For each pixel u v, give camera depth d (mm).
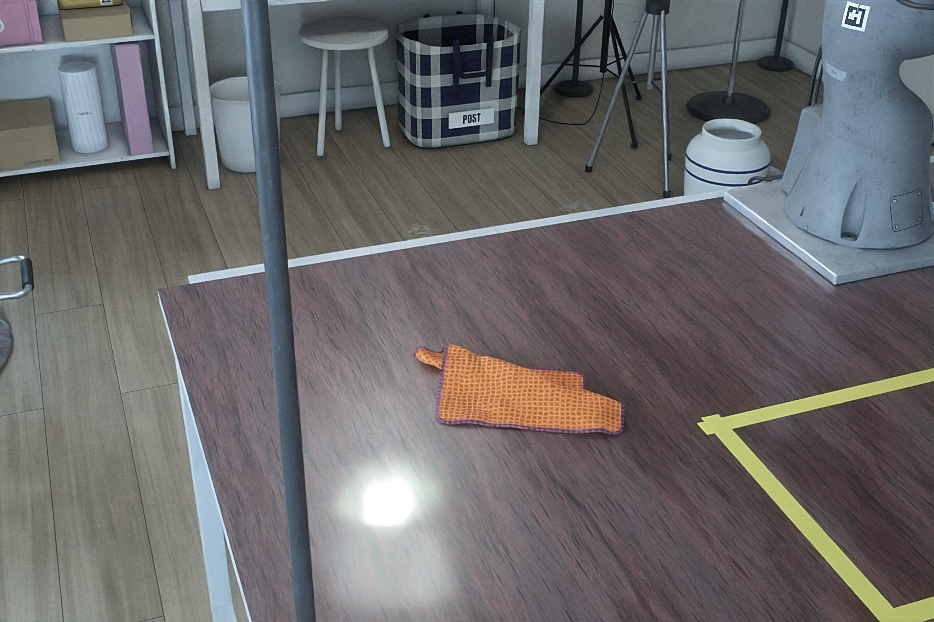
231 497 1301
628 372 1528
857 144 1762
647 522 1272
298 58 4475
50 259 3531
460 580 1192
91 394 2917
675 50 5051
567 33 4837
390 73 4643
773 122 4572
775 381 1513
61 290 3368
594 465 1358
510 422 1423
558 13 4775
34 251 3575
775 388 1499
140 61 3900
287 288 860
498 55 4192
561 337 1601
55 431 2782
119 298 3332
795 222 1867
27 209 3829
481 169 4148
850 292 1718
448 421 1425
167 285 3400
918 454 1382
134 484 2615
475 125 4304
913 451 1387
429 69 4127
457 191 3985
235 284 1720
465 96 4229
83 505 2551
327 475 1337
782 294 1711
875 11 1648
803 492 1319
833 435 1413
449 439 1398
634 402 1469
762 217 1895
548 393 1453
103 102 4272
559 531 1258
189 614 2274
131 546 2439
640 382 1508
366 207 3868
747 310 1670
